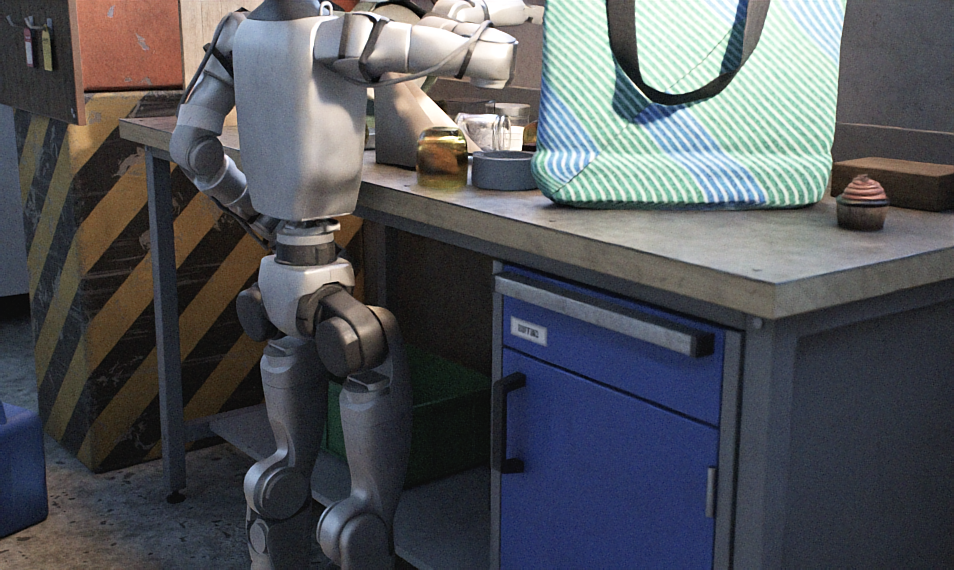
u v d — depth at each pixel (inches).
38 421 105.75
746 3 63.04
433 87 112.97
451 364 107.25
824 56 63.98
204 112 73.12
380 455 72.09
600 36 63.25
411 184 72.72
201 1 96.89
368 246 130.64
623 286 58.91
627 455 60.10
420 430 97.02
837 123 78.11
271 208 70.93
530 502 67.05
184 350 120.44
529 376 65.55
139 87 112.73
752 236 58.50
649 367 57.96
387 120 80.06
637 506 60.04
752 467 53.92
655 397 57.92
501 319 66.89
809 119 64.27
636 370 58.72
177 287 118.68
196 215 118.42
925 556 66.02
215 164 74.48
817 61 63.89
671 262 53.90
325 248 71.75
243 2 98.93
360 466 72.62
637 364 58.60
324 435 104.18
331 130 68.11
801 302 50.66
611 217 63.00
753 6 62.48
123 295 115.53
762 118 63.91
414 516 92.13
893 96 77.31
